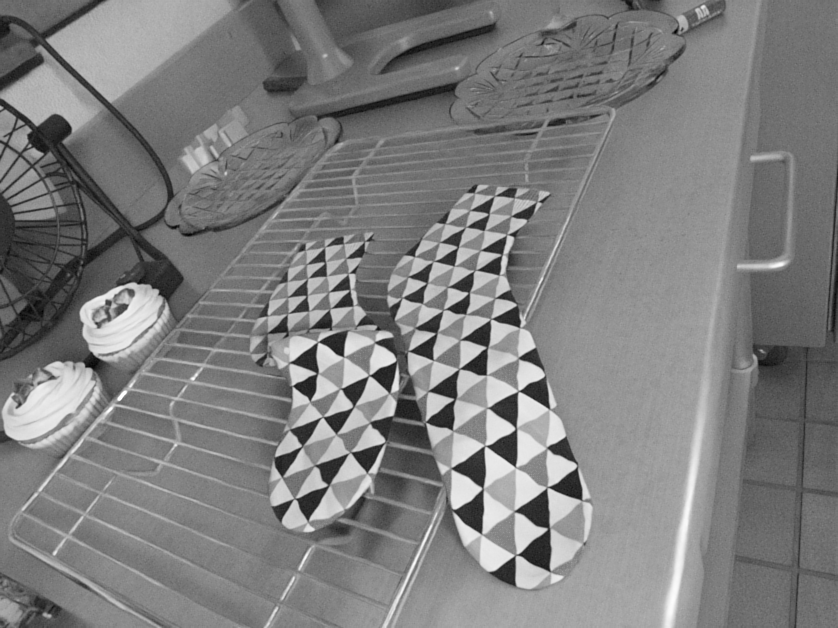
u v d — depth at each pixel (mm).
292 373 322
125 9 757
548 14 675
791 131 847
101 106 737
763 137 869
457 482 257
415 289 358
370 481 273
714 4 514
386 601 261
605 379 300
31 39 640
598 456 272
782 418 1193
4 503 415
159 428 408
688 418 268
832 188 883
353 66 719
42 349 562
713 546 849
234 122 745
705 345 291
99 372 491
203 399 412
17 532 346
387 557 276
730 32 495
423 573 264
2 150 460
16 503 410
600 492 259
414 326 334
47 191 520
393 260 444
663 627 215
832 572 976
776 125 849
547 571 242
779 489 1100
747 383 1006
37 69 672
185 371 445
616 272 349
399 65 739
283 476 293
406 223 473
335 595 272
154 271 525
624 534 243
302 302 394
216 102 851
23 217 499
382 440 286
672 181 387
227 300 494
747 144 405
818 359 1250
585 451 276
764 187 924
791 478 1105
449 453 265
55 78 689
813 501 1063
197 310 450
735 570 1034
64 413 404
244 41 888
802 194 908
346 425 301
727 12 521
